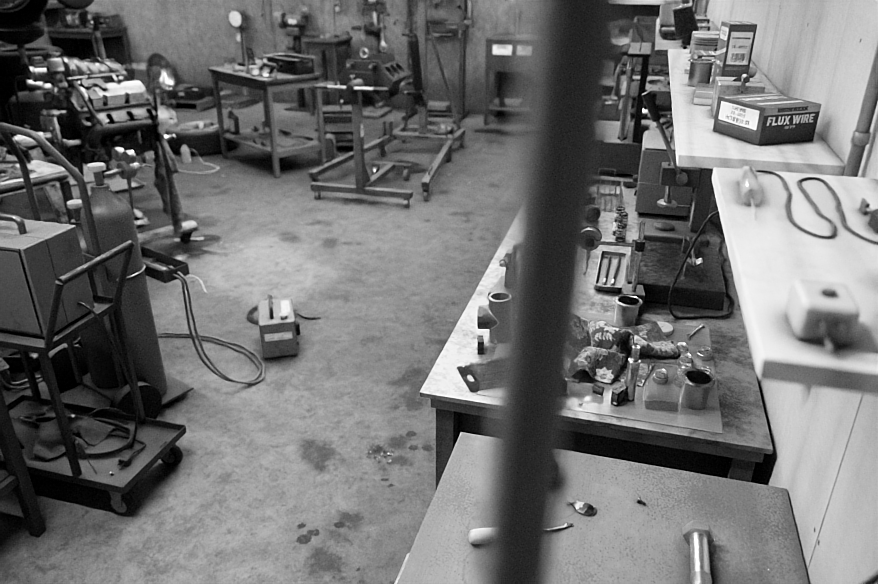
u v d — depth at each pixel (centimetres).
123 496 227.3
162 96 690.8
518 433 14.2
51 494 240.8
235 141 667.2
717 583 95.9
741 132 116.5
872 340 51.7
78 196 539.4
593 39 10.9
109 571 210.7
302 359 321.9
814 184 87.4
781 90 159.9
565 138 11.5
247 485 245.1
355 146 505.2
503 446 14.6
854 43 107.5
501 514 15.3
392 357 323.7
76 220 268.5
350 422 278.4
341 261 425.6
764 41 192.0
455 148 623.1
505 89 804.4
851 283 60.8
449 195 543.9
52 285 210.5
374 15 785.8
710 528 100.9
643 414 131.1
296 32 807.5
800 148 112.0
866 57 100.7
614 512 108.1
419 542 102.5
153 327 276.0
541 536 15.4
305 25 806.6
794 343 51.3
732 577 96.8
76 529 226.2
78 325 216.0
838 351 50.3
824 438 98.3
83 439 244.2
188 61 899.7
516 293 13.0
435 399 138.9
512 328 13.4
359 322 354.6
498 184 570.5
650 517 107.2
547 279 12.6
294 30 807.2
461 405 137.8
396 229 475.8
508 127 761.6
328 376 308.9
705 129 124.2
